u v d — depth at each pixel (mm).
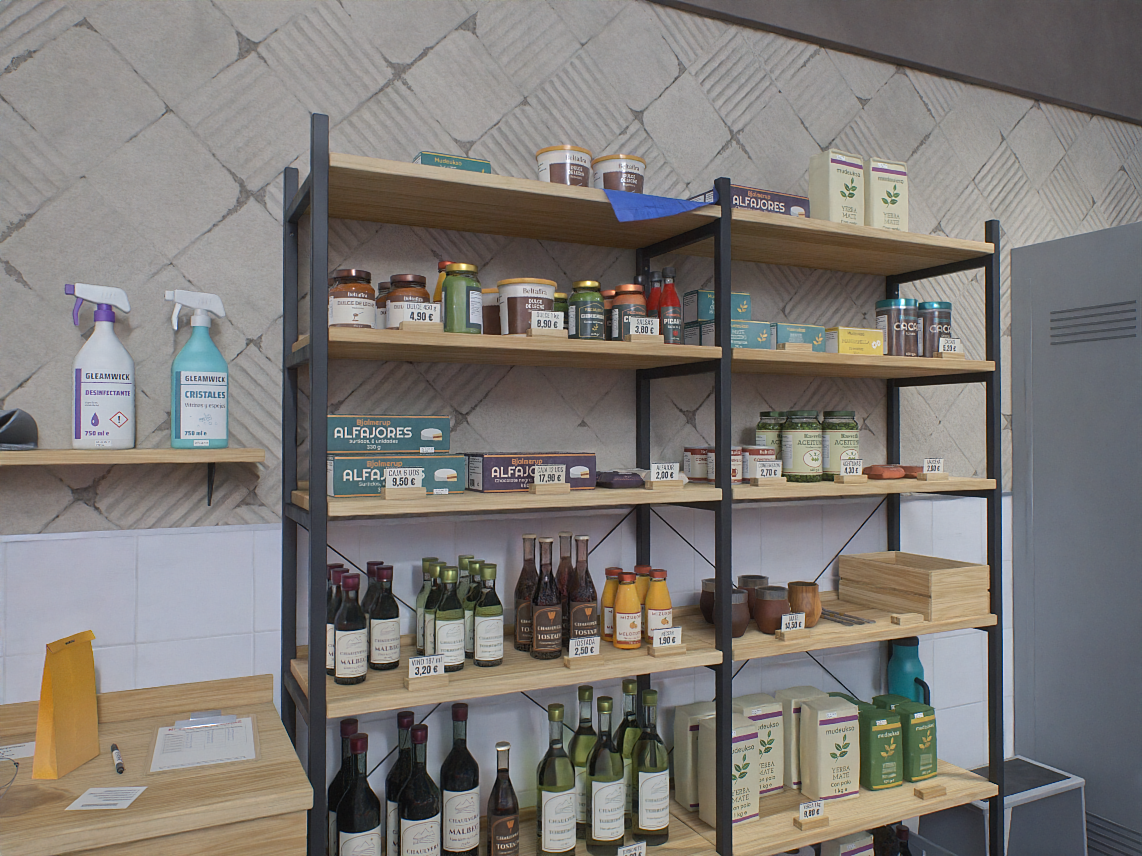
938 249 2025
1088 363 2380
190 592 1606
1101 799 2339
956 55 2462
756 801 1857
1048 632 2480
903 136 2416
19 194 1497
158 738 1440
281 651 1664
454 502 1472
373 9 1770
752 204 1846
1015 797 2198
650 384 2046
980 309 2542
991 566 2070
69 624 1520
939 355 2017
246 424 1652
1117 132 2837
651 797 1741
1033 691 2518
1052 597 2470
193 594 1608
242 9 1660
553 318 1586
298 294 1698
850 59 2334
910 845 2260
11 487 1485
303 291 1702
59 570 1515
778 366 1926
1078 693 2399
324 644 1379
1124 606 2287
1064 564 2438
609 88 2008
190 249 1614
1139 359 2257
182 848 1185
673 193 2081
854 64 2340
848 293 2319
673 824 1843
